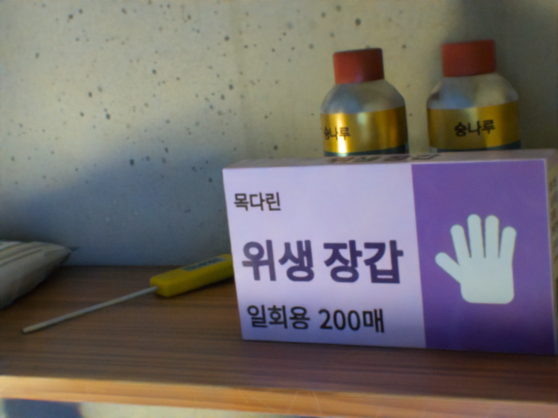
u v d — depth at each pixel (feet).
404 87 2.945
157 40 3.209
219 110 3.183
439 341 2.305
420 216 2.257
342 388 2.148
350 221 2.332
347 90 2.654
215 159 3.227
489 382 2.095
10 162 3.527
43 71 3.393
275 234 2.422
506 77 2.830
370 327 2.371
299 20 3.019
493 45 2.529
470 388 2.074
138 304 2.948
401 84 2.946
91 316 2.878
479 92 2.482
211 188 3.255
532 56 2.791
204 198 3.273
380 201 2.289
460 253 2.237
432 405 2.057
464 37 2.849
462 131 2.496
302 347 2.430
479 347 2.268
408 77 2.934
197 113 3.214
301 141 3.103
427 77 2.913
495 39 2.818
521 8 2.774
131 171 3.352
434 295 2.285
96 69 3.316
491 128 2.488
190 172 3.271
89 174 3.416
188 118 3.230
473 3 2.819
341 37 2.982
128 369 2.407
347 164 2.306
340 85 2.681
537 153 2.172
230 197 2.451
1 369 2.506
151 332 2.672
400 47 2.923
